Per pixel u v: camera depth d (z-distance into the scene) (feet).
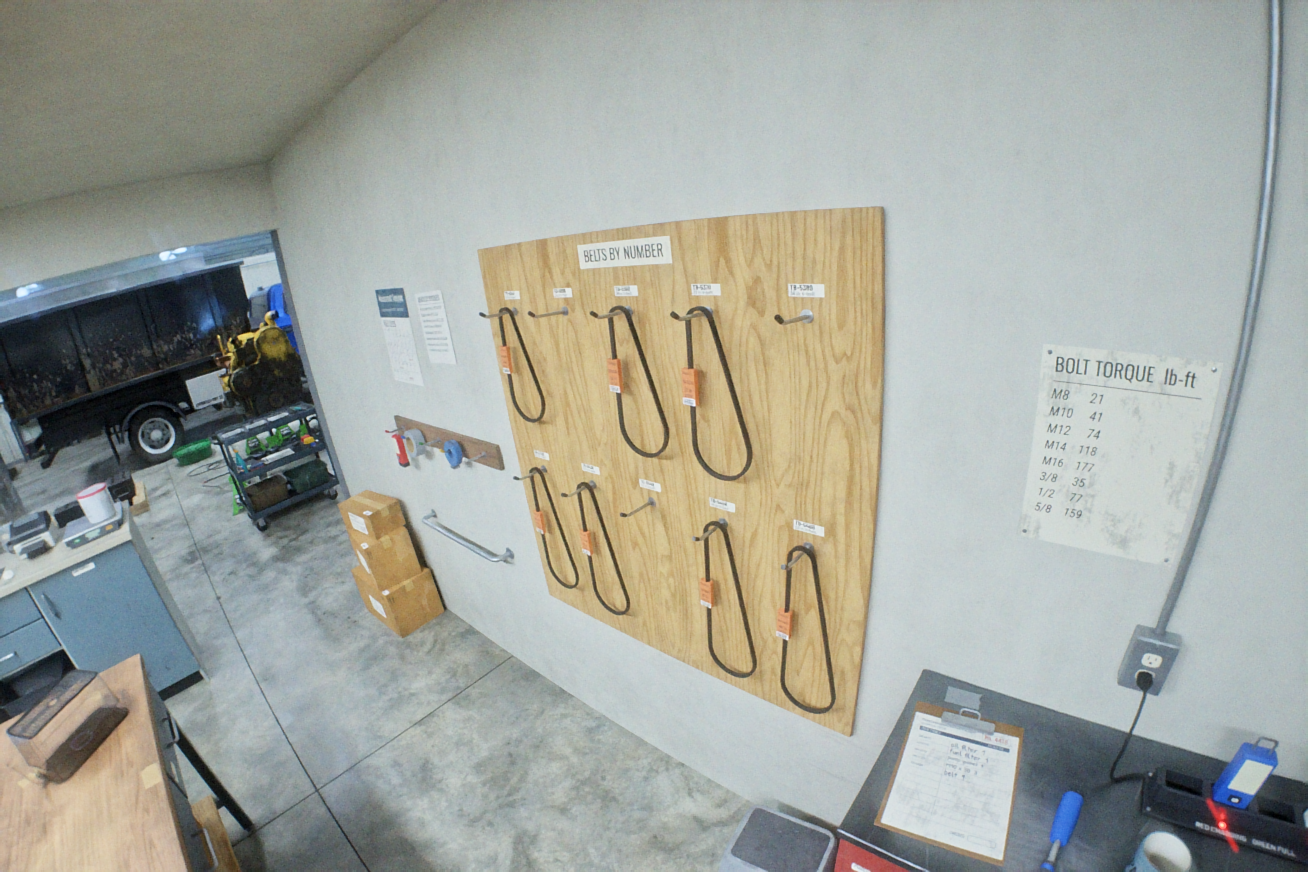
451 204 5.548
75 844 2.687
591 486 5.541
